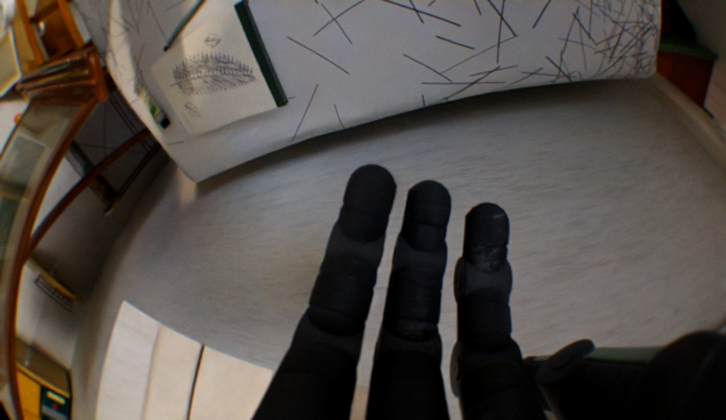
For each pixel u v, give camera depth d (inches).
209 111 11.66
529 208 8.64
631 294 4.74
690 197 4.76
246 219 14.99
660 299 3.91
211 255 13.85
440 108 15.70
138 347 14.66
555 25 7.34
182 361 21.79
